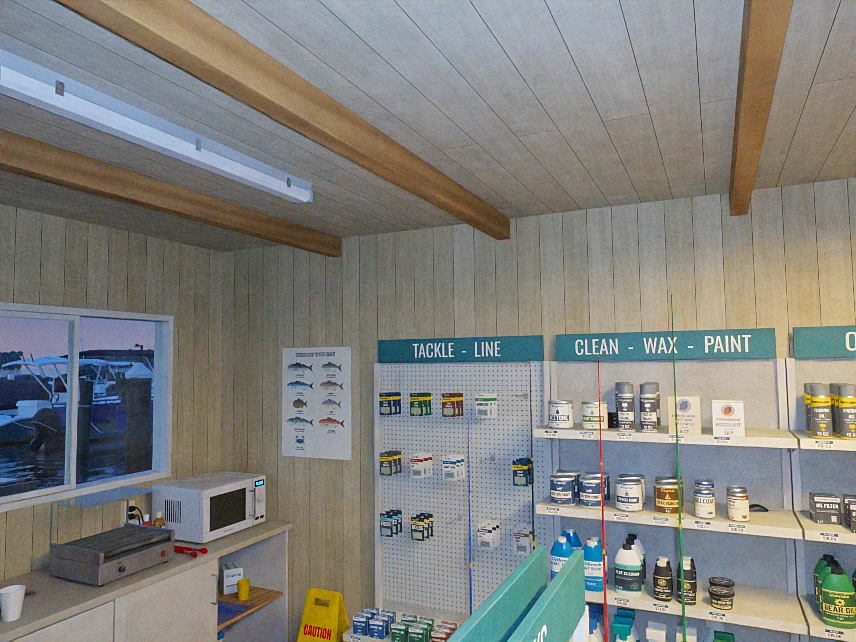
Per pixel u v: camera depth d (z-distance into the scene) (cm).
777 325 262.4
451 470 306.7
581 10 129.8
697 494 240.3
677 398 244.4
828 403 222.8
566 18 132.8
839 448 218.3
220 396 395.3
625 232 291.9
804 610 232.9
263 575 370.0
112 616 257.3
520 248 314.1
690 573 239.8
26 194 262.7
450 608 316.6
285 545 364.1
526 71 156.8
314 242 337.6
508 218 315.3
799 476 250.6
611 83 164.2
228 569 362.8
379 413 338.7
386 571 333.9
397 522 324.9
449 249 331.5
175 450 360.9
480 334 321.1
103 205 282.2
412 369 333.6
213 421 389.0
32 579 271.6
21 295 284.1
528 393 304.8
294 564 364.5
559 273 304.6
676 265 281.2
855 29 138.7
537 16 131.9
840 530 220.8
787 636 251.9
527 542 288.0
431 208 295.1
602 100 174.9
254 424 383.4
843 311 252.3
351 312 356.6
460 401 317.8
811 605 237.5
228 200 276.3
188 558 298.5
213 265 394.2
